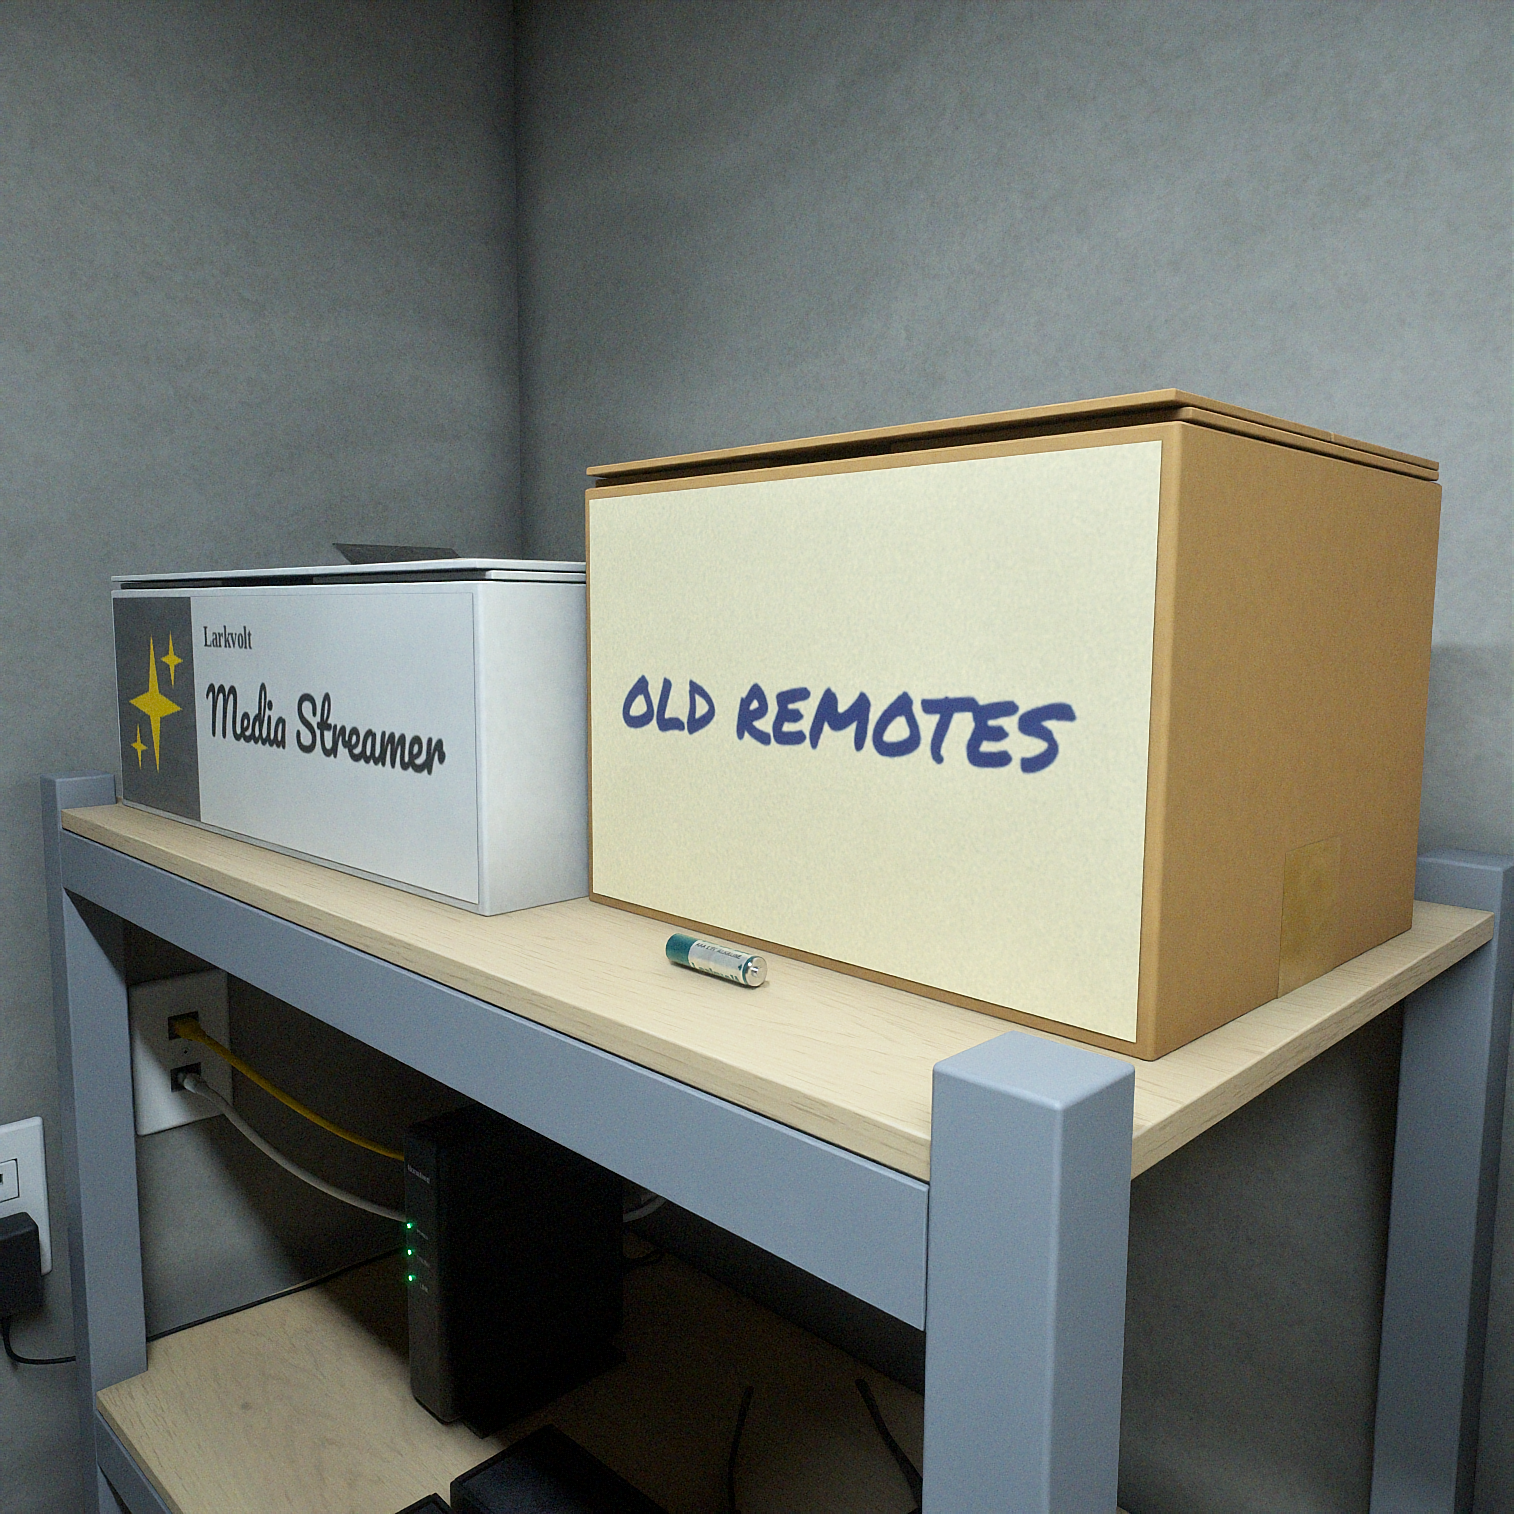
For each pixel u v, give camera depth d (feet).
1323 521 1.313
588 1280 2.797
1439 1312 1.830
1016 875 1.232
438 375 3.323
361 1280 3.159
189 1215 3.033
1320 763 1.366
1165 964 1.143
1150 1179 2.288
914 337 2.519
